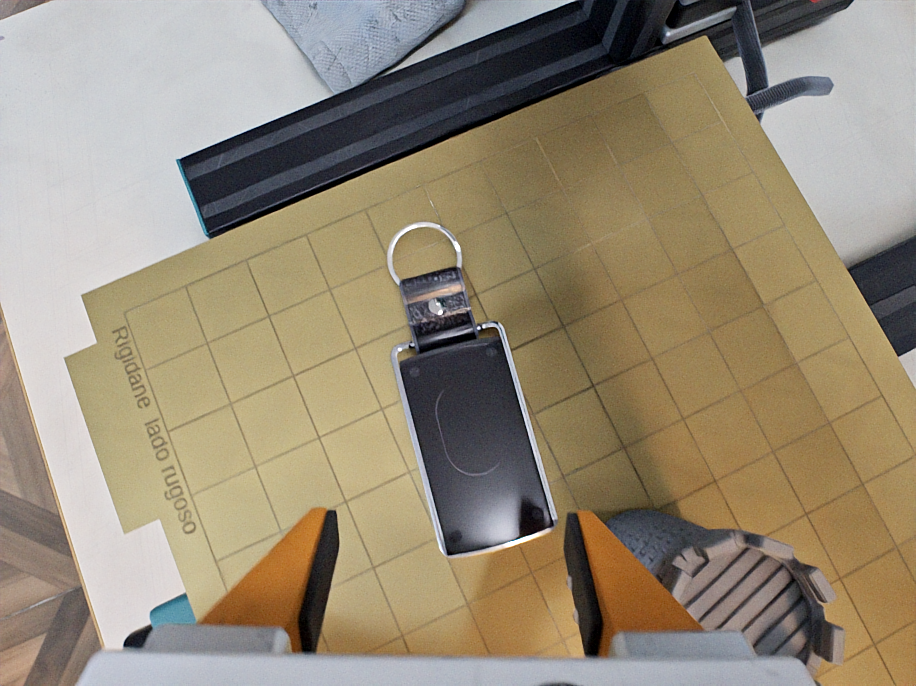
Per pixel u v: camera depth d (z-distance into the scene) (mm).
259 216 276
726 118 218
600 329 202
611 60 290
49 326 312
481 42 291
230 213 272
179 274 204
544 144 215
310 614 103
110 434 194
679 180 213
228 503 190
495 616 185
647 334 202
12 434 1044
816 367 201
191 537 188
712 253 208
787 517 192
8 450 1039
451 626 184
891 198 333
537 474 179
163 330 200
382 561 187
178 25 347
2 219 323
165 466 192
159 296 202
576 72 288
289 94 339
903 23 355
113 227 323
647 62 222
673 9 270
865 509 192
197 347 199
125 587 288
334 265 205
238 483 191
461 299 196
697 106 219
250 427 195
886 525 192
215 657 69
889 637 185
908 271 250
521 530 175
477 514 176
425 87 286
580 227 209
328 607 185
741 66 347
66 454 300
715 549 122
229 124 335
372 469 193
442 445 181
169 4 349
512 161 214
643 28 267
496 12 351
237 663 69
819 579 121
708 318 204
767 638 126
